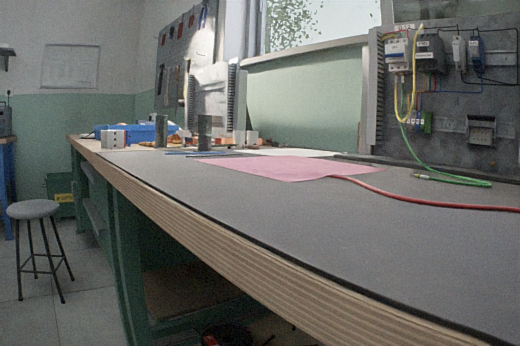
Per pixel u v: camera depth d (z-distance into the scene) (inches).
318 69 43.45
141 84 111.01
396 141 28.65
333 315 5.30
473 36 19.23
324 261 6.11
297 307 6.07
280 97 50.30
